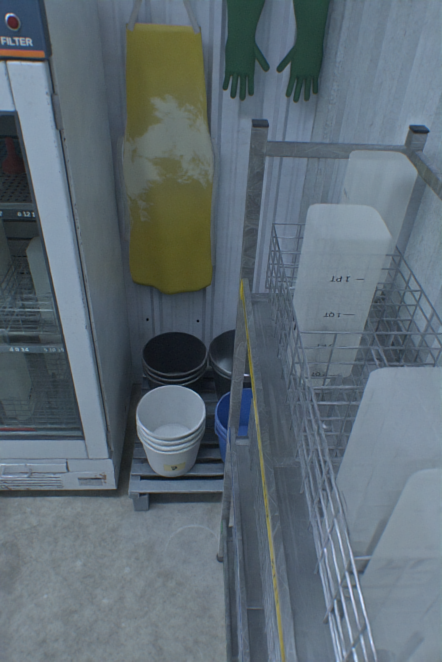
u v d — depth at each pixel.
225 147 1.786
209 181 1.764
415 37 1.031
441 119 0.916
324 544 0.537
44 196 1.167
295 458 0.700
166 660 1.601
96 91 1.456
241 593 1.024
